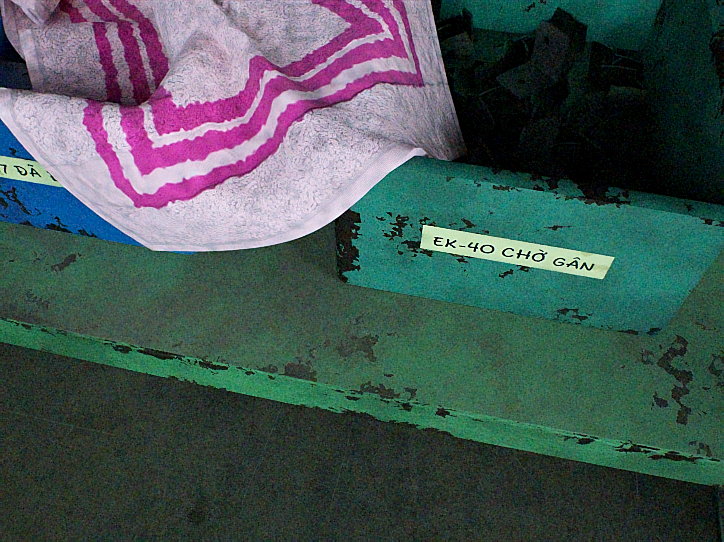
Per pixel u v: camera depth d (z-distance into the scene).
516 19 0.582
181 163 0.352
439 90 0.464
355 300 0.440
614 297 0.395
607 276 0.380
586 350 0.418
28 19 0.536
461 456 0.540
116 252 0.463
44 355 0.593
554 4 0.562
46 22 0.536
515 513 0.512
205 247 0.402
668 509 0.514
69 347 0.446
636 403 0.397
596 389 0.402
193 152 0.355
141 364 0.442
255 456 0.539
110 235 0.460
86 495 0.518
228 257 0.461
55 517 0.507
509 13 0.578
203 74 0.370
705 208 0.319
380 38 0.397
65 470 0.530
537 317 0.430
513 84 0.488
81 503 0.514
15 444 0.542
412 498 0.519
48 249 0.464
